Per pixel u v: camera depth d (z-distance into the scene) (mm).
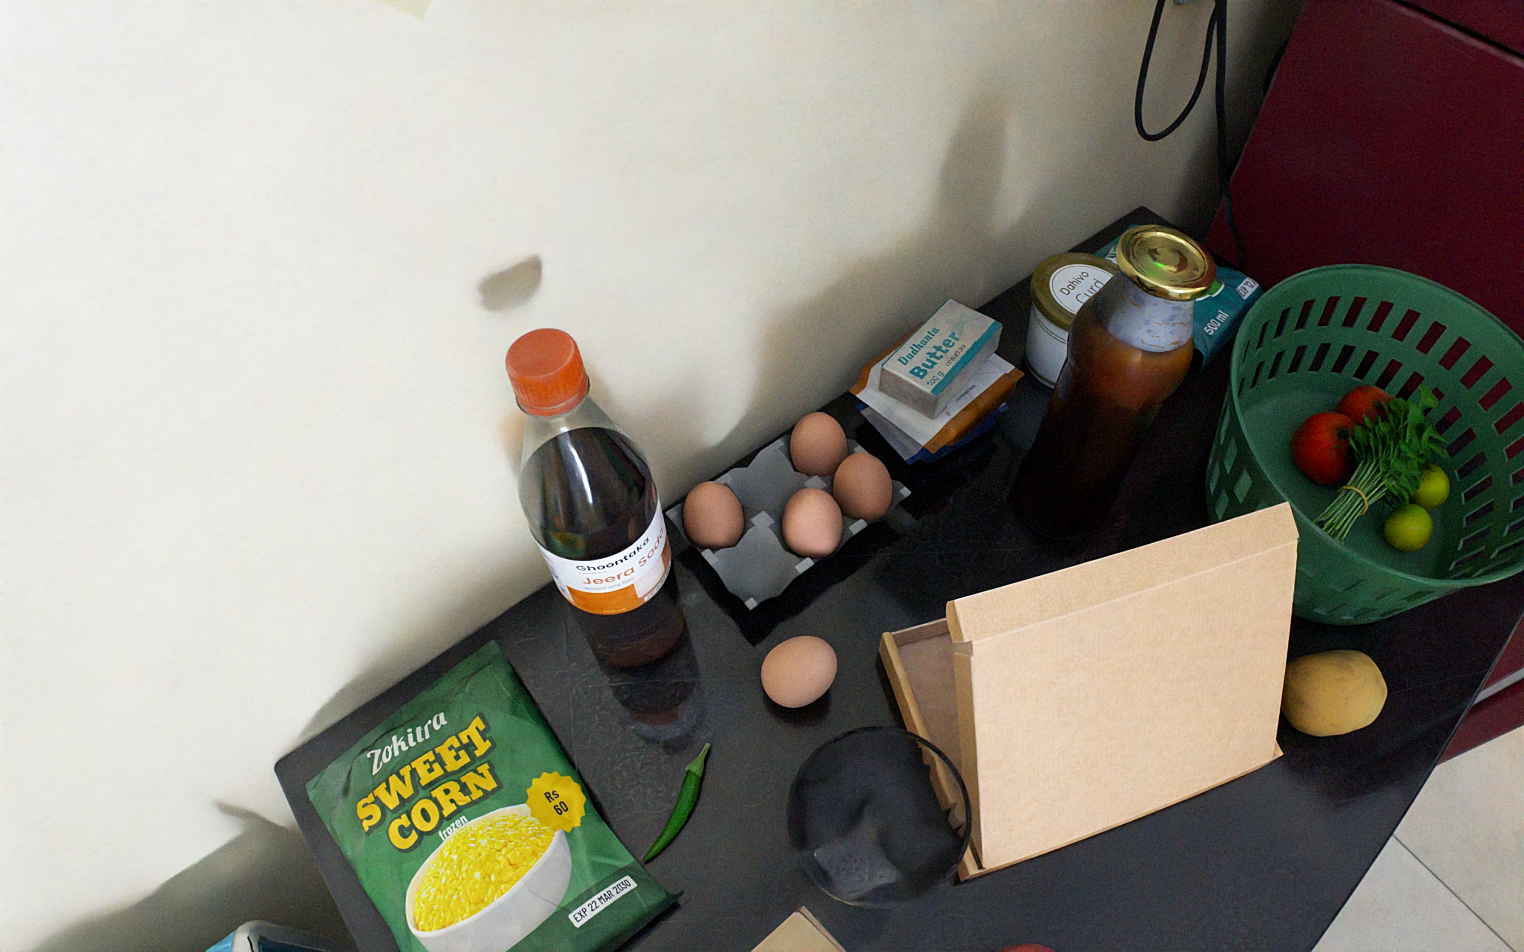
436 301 382
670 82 381
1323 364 655
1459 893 1163
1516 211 577
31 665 347
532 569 581
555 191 384
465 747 492
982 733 417
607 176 397
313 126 287
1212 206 1004
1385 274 591
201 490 358
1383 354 632
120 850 474
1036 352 673
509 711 503
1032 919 459
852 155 502
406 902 438
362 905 471
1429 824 1232
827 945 416
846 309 617
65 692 371
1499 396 667
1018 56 535
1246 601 427
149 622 383
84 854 453
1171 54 667
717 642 569
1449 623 549
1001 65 530
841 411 680
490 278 394
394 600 504
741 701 545
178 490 349
